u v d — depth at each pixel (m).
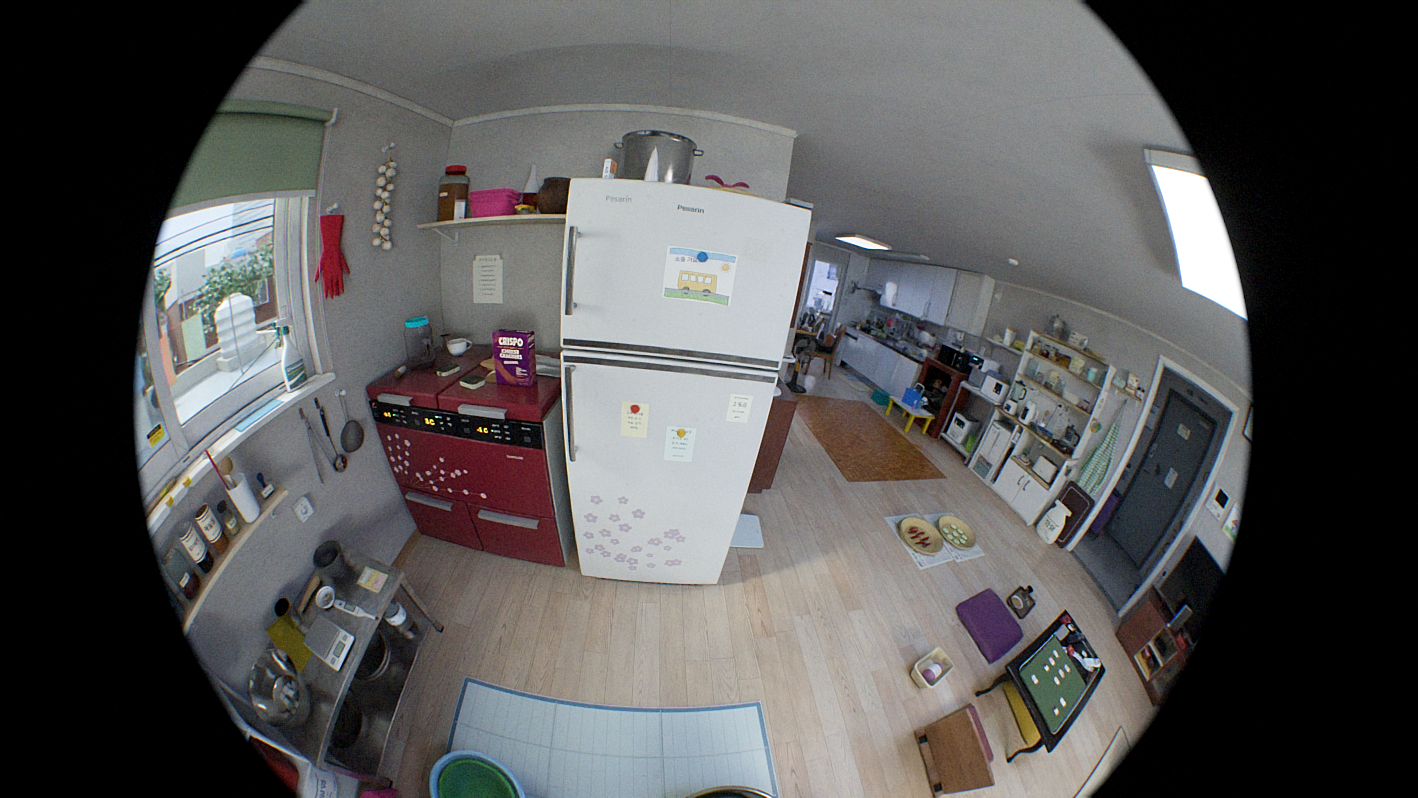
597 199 0.749
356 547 0.847
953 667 0.907
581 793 0.515
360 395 0.944
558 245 1.436
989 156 0.708
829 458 2.840
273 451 0.458
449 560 1.297
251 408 0.377
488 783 0.428
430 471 1.129
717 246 0.828
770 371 1.016
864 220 2.716
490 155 1.168
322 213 0.516
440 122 0.933
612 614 1.289
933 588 1.486
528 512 1.239
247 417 0.356
